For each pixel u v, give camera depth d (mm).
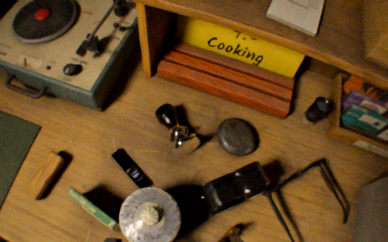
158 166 545
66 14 585
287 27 408
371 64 392
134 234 398
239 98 597
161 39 605
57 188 510
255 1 430
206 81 595
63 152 543
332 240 499
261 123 603
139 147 560
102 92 556
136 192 429
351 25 428
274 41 408
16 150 532
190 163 553
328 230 507
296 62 587
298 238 499
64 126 568
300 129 603
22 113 574
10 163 519
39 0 604
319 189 544
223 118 602
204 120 597
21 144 539
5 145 535
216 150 568
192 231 495
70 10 591
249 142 550
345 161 576
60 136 558
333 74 659
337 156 580
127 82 626
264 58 608
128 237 398
